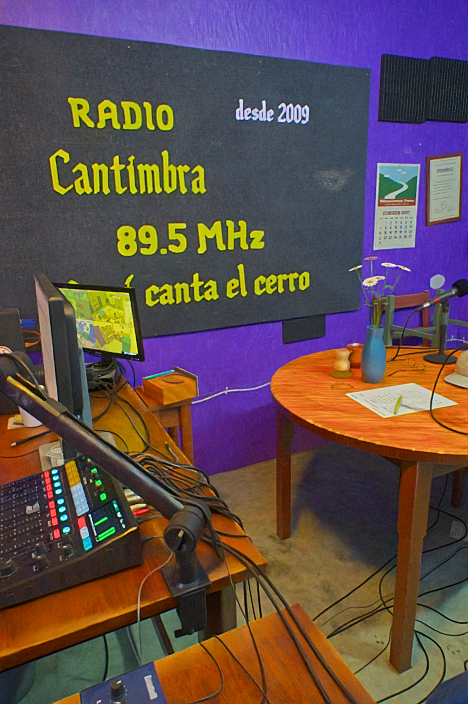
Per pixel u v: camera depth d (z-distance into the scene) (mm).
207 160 2125
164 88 1977
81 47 1817
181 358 2329
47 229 1919
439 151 2692
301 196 2365
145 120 1976
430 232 2808
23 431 1398
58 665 1492
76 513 902
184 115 2037
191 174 2109
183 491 991
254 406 2578
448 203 2796
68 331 981
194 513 776
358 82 2347
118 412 1515
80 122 1877
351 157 2432
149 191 2046
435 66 2508
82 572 789
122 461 798
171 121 2015
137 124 1961
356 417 1422
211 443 2520
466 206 2879
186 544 748
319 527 2111
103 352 1787
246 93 2126
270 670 638
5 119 1770
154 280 2154
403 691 1372
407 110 2504
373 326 1703
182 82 2001
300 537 2050
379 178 2557
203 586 778
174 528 744
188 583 774
